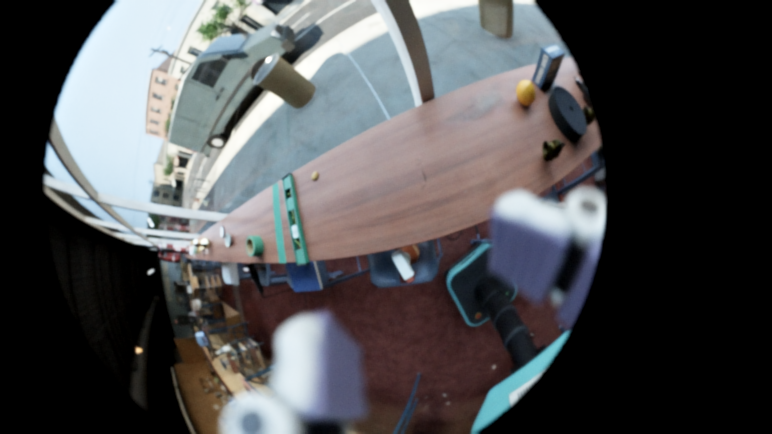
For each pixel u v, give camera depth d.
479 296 0.529
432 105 0.326
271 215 0.662
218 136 4.768
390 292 1.209
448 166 0.293
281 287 2.083
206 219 1.156
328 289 1.610
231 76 2.915
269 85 1.894
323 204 0.498
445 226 0.281
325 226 0.480
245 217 0.822
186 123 3.663
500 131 0.204
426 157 0.329
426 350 0.805
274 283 1.135
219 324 4.121
